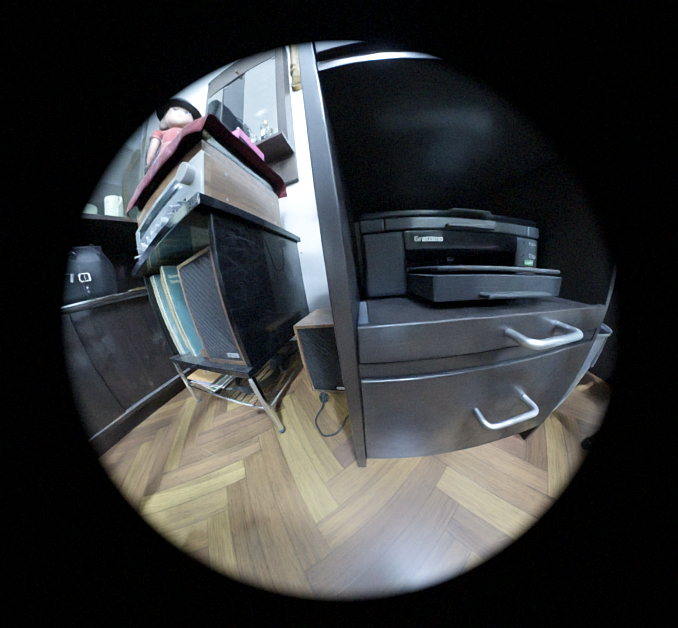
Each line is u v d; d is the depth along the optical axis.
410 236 0.189
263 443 0.293
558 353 0.084
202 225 0.194
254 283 0.292
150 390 0.320
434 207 0.354
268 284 0.344
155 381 0.350
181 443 0.239
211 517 0.104
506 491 0.094
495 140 0.076
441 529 0.090
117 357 0.219
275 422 0.311
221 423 0.340
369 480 0.202
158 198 0.156
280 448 0.283
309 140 0.068
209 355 0.300
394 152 0.151
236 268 0.239
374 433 0.167
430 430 0.153
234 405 0.422
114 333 0.217
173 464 0.175
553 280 0.089
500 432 0.144
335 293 0.110
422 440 0.163
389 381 0.130
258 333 0.299
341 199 0.110
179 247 0.229
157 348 0.383
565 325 0.065
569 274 0.093
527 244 0.142
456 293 0.127
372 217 0.191
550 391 0.102
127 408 0.214
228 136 0.157
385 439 0.170
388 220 0.186
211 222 0.172
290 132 0.357
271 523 0.123
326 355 0.420
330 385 0.463
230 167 0.200
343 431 0.326
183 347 0.362
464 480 0.149
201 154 0.122
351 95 0.062
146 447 0.181
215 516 0.108
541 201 0.103
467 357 0.113
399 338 0.113
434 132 0.099
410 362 0.124
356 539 0.104
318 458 0.259
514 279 0.106
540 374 0.098
